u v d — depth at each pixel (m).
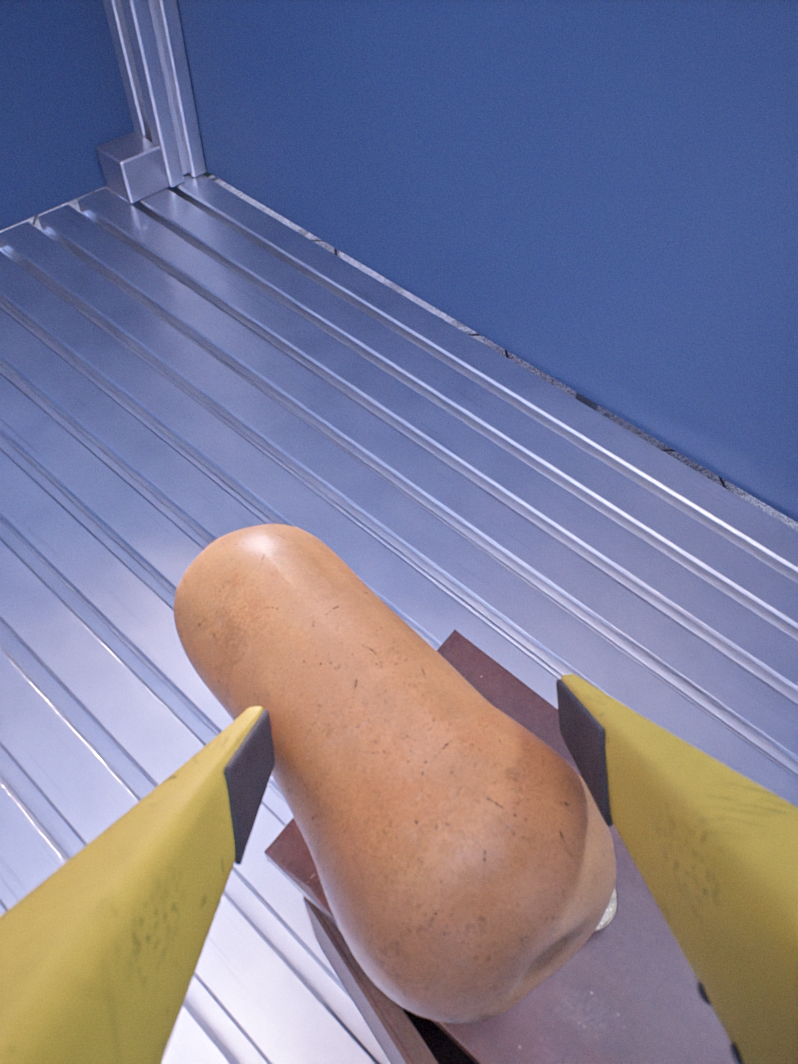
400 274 0.588
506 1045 0.213
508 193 0.475
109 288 0.575
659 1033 0.217
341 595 0.183
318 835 0.151
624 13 0.368
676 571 0.450
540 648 0.416
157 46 0.590
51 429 0.488
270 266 0.604
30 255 0.593
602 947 0.229
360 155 0.541
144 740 0.371
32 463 0.481
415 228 0.547
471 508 0.469
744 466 0.478
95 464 0.473
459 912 0.129
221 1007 0.309
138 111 0.625
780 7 0.325
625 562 0.452
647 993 0.223
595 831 0.144
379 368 0.540
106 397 0.507
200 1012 0.317
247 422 0.501
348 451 0.508
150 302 0.576
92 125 0.618
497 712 0.164
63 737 0.370
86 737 0.382
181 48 0.596
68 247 0.619
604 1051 0.214
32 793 0.365
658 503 0.481
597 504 0.485
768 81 0.344
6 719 0.373
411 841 0.135
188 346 0.542
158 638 0.404
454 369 0.544
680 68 0.365
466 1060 0.294
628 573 0.448
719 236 0.401
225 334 0.552
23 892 0.329
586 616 0.435
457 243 0.528
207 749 0.134
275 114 0.575
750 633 0.428
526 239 0.487
